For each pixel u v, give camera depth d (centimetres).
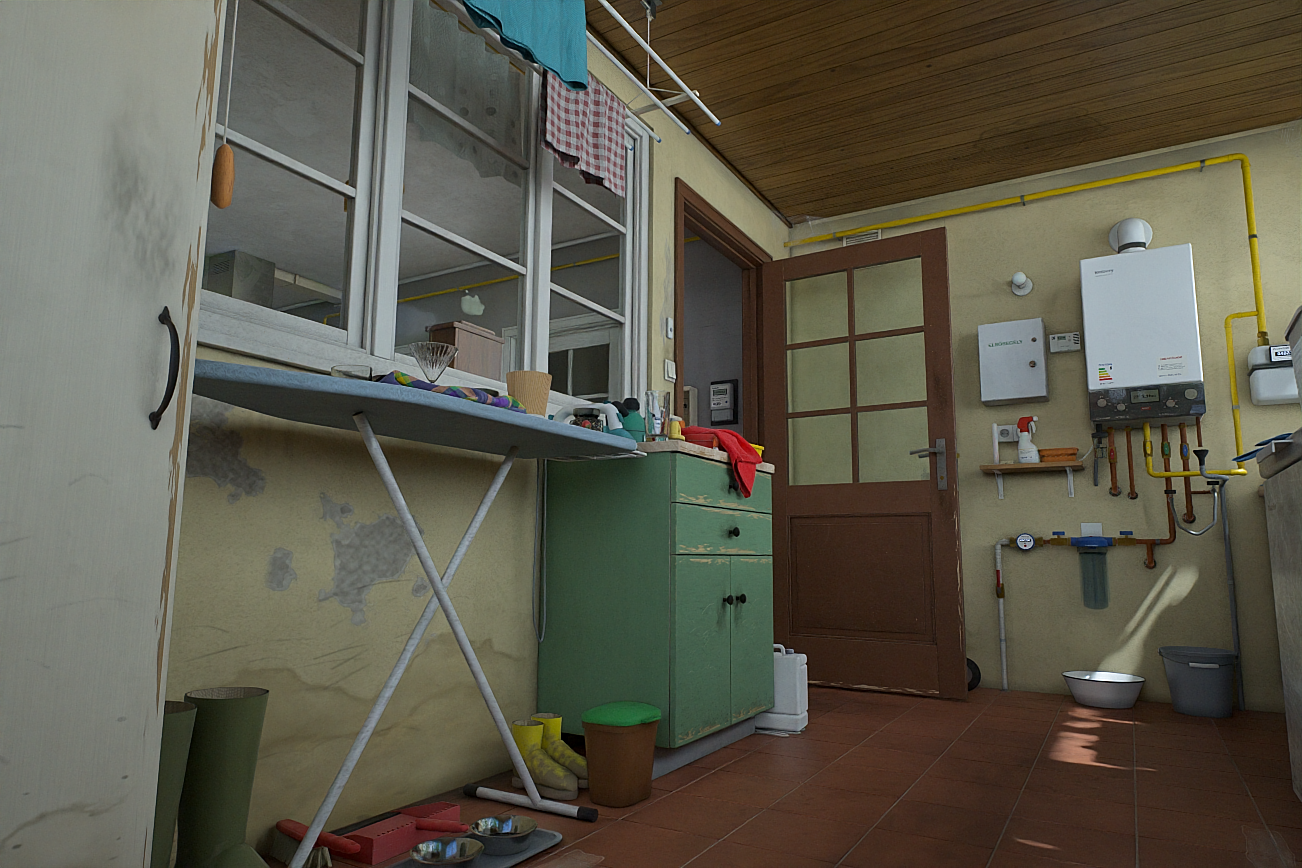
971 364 390.0
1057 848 166.0
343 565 179.6
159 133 104.6
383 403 142.4
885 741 260.4
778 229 432.8
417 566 198.3
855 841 168.9
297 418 159.3
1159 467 345.6
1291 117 333.9
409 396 141.6
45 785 89.2
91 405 95.6
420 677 196.9
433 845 154.6
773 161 375.2
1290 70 301.9
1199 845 168.6
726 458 245.9
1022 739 265.0
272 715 162.7
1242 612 325.1
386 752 186.6
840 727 281.0
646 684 216.4
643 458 225.7
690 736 217.2
